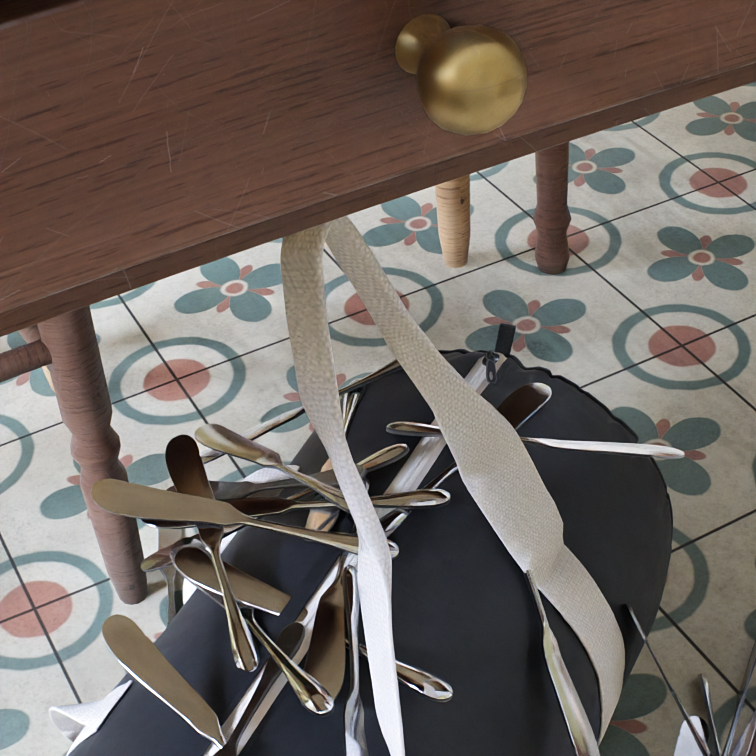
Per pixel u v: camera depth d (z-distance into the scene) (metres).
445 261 1.423
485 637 0.779
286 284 0.624
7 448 1.258
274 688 0.723
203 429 0.922
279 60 0.383
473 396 0.725
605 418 0.916
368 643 0.684
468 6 0.402
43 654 1.073
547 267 1.396
